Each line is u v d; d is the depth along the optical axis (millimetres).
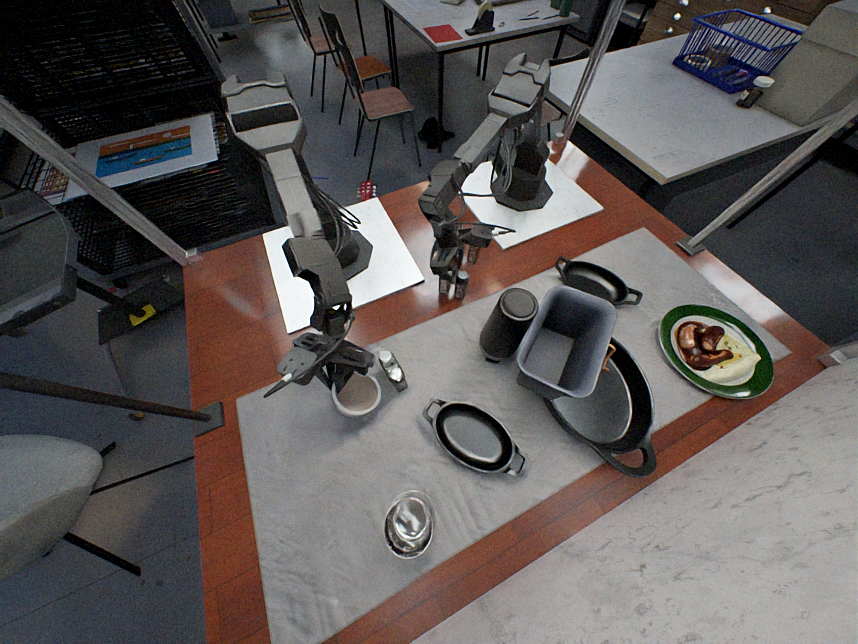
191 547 1190
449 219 549
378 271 794
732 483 417
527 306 481
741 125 1034
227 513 535
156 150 1550
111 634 1069
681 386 633
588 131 1140
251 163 1882
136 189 1563
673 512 423
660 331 674
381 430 600
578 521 519
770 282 1775
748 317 713
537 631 336
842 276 1786
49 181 1471
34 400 1503
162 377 1551
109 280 1739
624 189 954
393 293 766
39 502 812
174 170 1460
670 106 1106
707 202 1393
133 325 1599
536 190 880
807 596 227
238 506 540
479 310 737
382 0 2281
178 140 1592
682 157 950
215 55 3406
